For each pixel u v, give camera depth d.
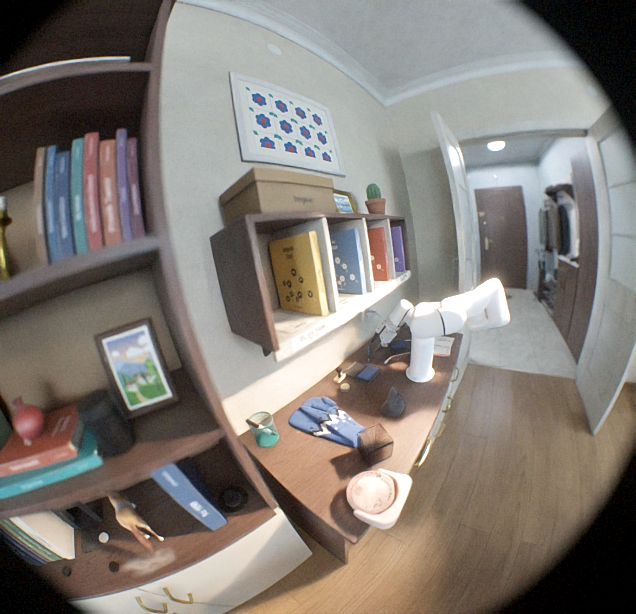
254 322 0.488
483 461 0.706
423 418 0.541
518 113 0.599
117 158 0.230
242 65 0.527
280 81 0.657
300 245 0.566
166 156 0.448
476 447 0.821
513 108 0.608
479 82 0.693
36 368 0.245
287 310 0.706
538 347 1.297
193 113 0.467
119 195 0.247
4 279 0.124
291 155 0.727
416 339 0.707
